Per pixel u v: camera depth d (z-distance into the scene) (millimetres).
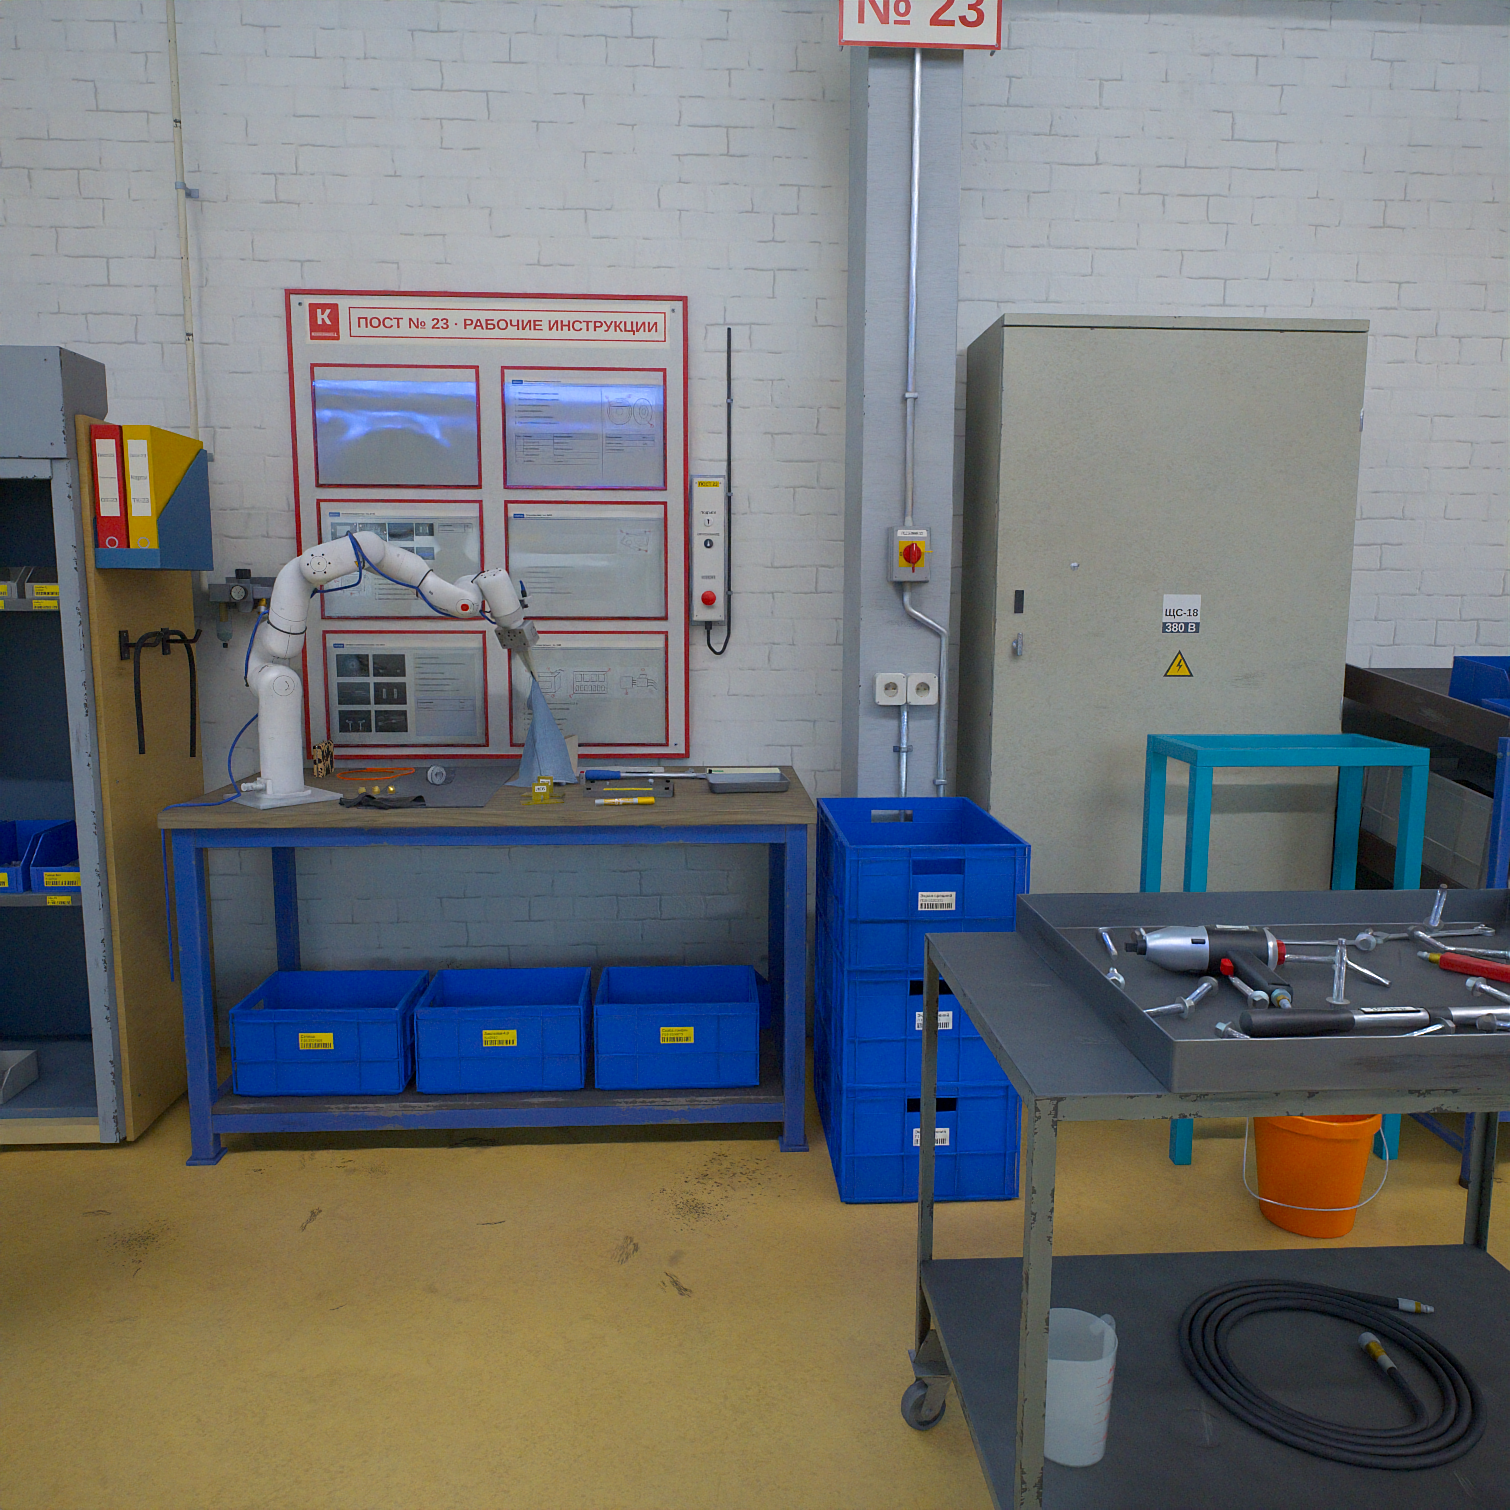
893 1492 1754
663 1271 2325
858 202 3048
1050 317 2921
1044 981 1593
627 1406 1937
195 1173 2709
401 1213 2538
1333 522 3032
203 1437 1862
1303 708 3093
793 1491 1755
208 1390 1972
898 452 3002
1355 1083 1243
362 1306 2206
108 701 2710
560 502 3286
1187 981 1583
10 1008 3277
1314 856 3149
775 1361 2053
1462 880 2729
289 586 2742
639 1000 3102
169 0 3025
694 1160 2782
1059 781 3082
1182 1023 1427
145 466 2635
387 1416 1911
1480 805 2666
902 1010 2528
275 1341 2102
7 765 3188
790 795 2889
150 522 2652
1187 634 3049
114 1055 2772
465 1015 2792
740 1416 1915
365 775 3180
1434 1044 1242
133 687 2832
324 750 3146
